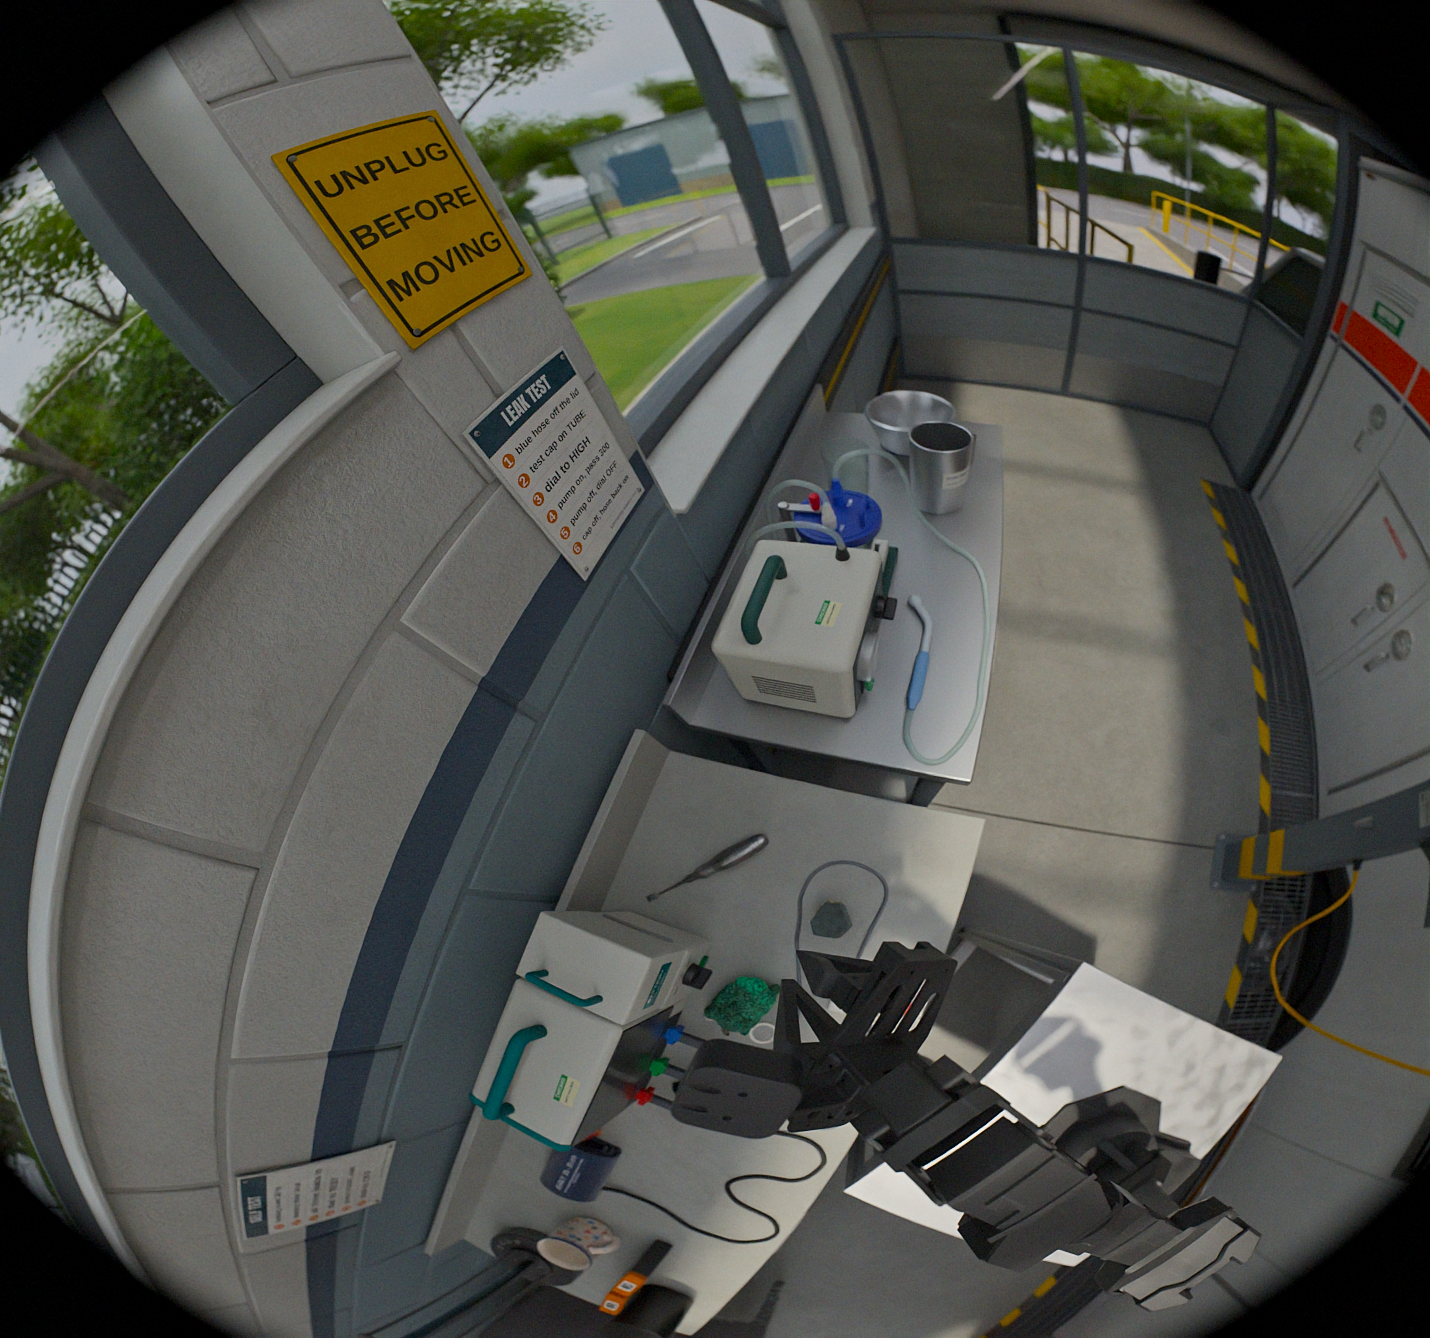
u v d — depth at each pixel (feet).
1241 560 4.802
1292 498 4.026
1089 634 5.000
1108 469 6.083
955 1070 0.494
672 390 2.592
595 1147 1.483
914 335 7.256
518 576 1.479
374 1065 1.052
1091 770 4.305
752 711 2.521
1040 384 7.162
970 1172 0.337
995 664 5.152
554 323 1.255
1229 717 4.008
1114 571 5.278
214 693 0.716
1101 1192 0.248
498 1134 1.524
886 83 4.936
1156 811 3.875
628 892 2.199
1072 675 4.839
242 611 0.750
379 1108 1.020
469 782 1.455
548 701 1.739
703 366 2.713
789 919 1.978
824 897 1.992
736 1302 1.704
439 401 1.031
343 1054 0.956
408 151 0.520
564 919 1.529
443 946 1.402
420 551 1.138
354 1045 0.995
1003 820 4.344
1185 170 18.286
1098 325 5.471
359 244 0.613
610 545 1.867
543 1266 0.921
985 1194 0.292
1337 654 3.212
